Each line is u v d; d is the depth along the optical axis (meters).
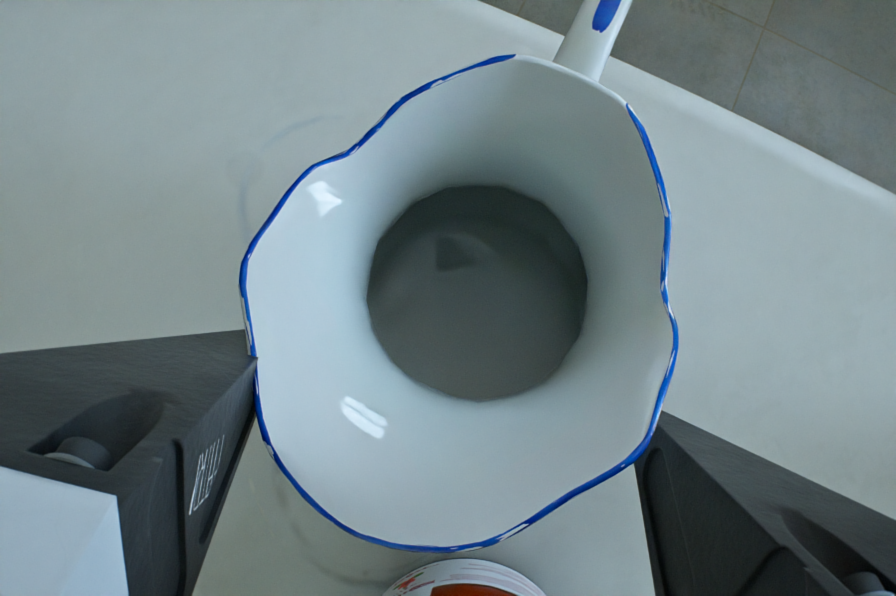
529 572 0.192
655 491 0.103
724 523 0.079
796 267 0.200
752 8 1.098
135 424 0.067
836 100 1.079
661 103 0.206
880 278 0.199
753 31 1.094
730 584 0.075
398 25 0.210
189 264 0.204
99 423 0.064
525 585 0.175
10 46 0.213
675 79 1.086
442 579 0.168
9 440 0.052
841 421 0.195
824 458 0.194
